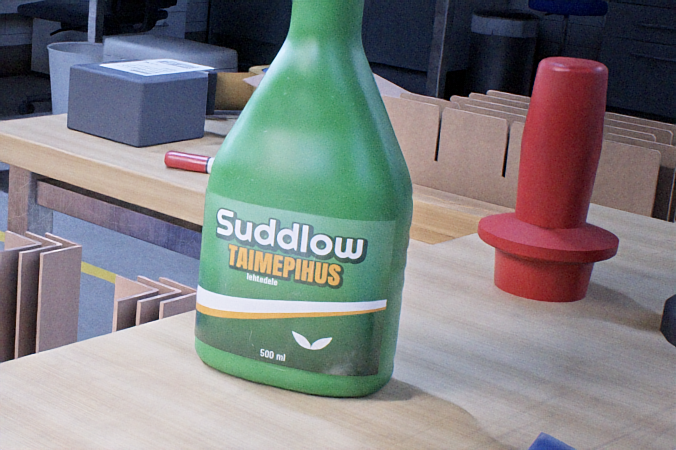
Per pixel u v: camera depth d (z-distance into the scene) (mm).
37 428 501
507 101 1303
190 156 1430
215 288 554
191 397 537
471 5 6500
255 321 545
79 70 1576
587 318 660
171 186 1385
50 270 1230
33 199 1601
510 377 578
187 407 528
